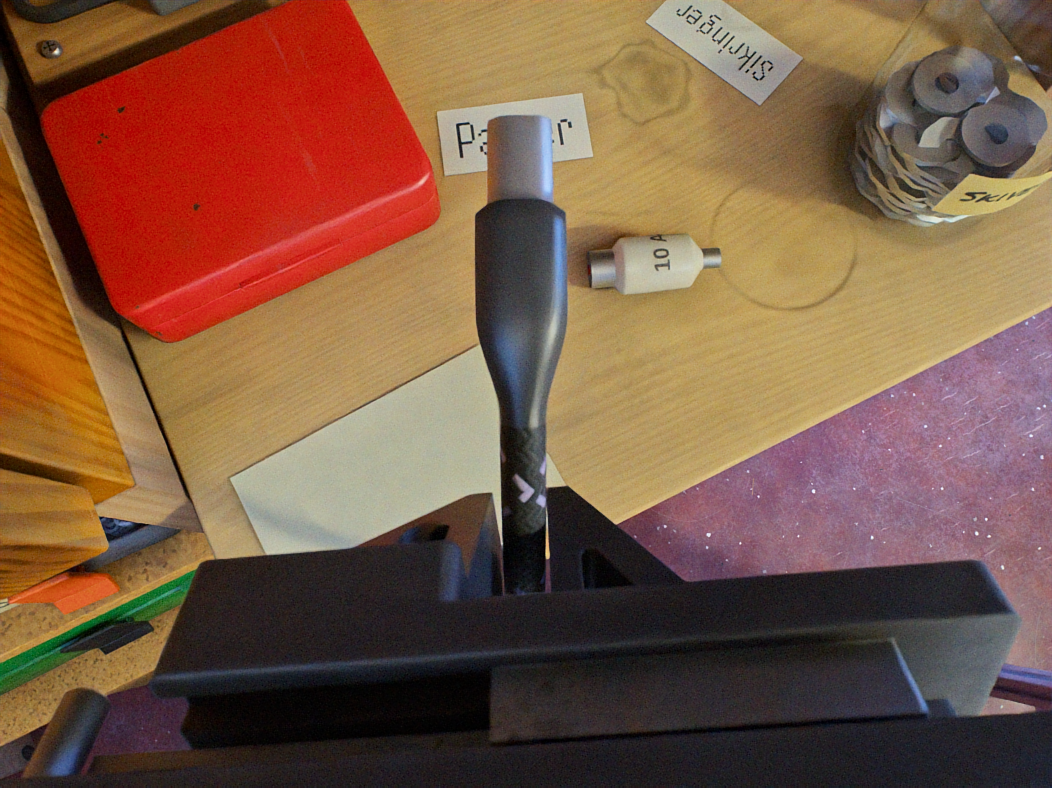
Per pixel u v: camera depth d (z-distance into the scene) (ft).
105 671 2.461
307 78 0.938
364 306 1.002
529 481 0.396
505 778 0.216
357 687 0.280
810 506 3.871
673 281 0.947
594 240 1.017
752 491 3.890
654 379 0.975
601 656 0.252
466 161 1.042
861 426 3.954
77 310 0.898
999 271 0.999
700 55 1.071
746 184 1.031
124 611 2.058
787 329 0.987
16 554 0.620
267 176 0.911
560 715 0.239
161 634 2.483
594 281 0.953
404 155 0.914
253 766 0.228
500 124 0.392
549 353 0.380
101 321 0.955
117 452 0.823
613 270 0.946
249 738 0.281
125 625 2.084
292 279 0.969
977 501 3.864
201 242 0.894
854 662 0.242
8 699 2.447
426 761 0.223
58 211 0.989
